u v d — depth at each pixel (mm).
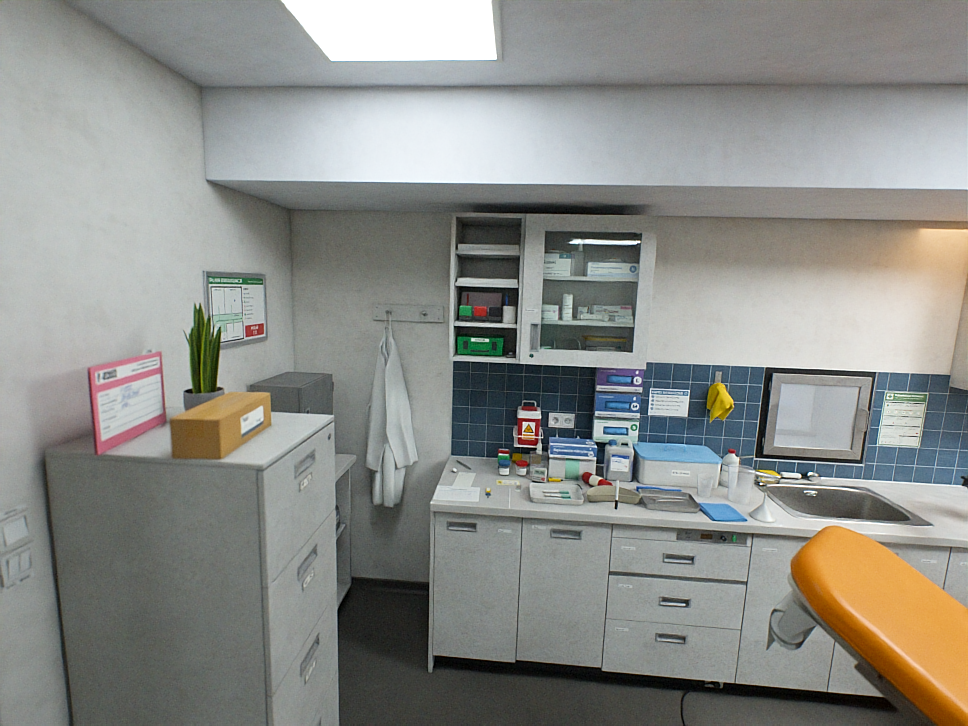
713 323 2447
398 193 2017
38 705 1276
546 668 2248
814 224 2339
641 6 1216
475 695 2109
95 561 1282
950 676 1155
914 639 1223
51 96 1243
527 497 2167
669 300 2449
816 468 2501
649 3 1203
